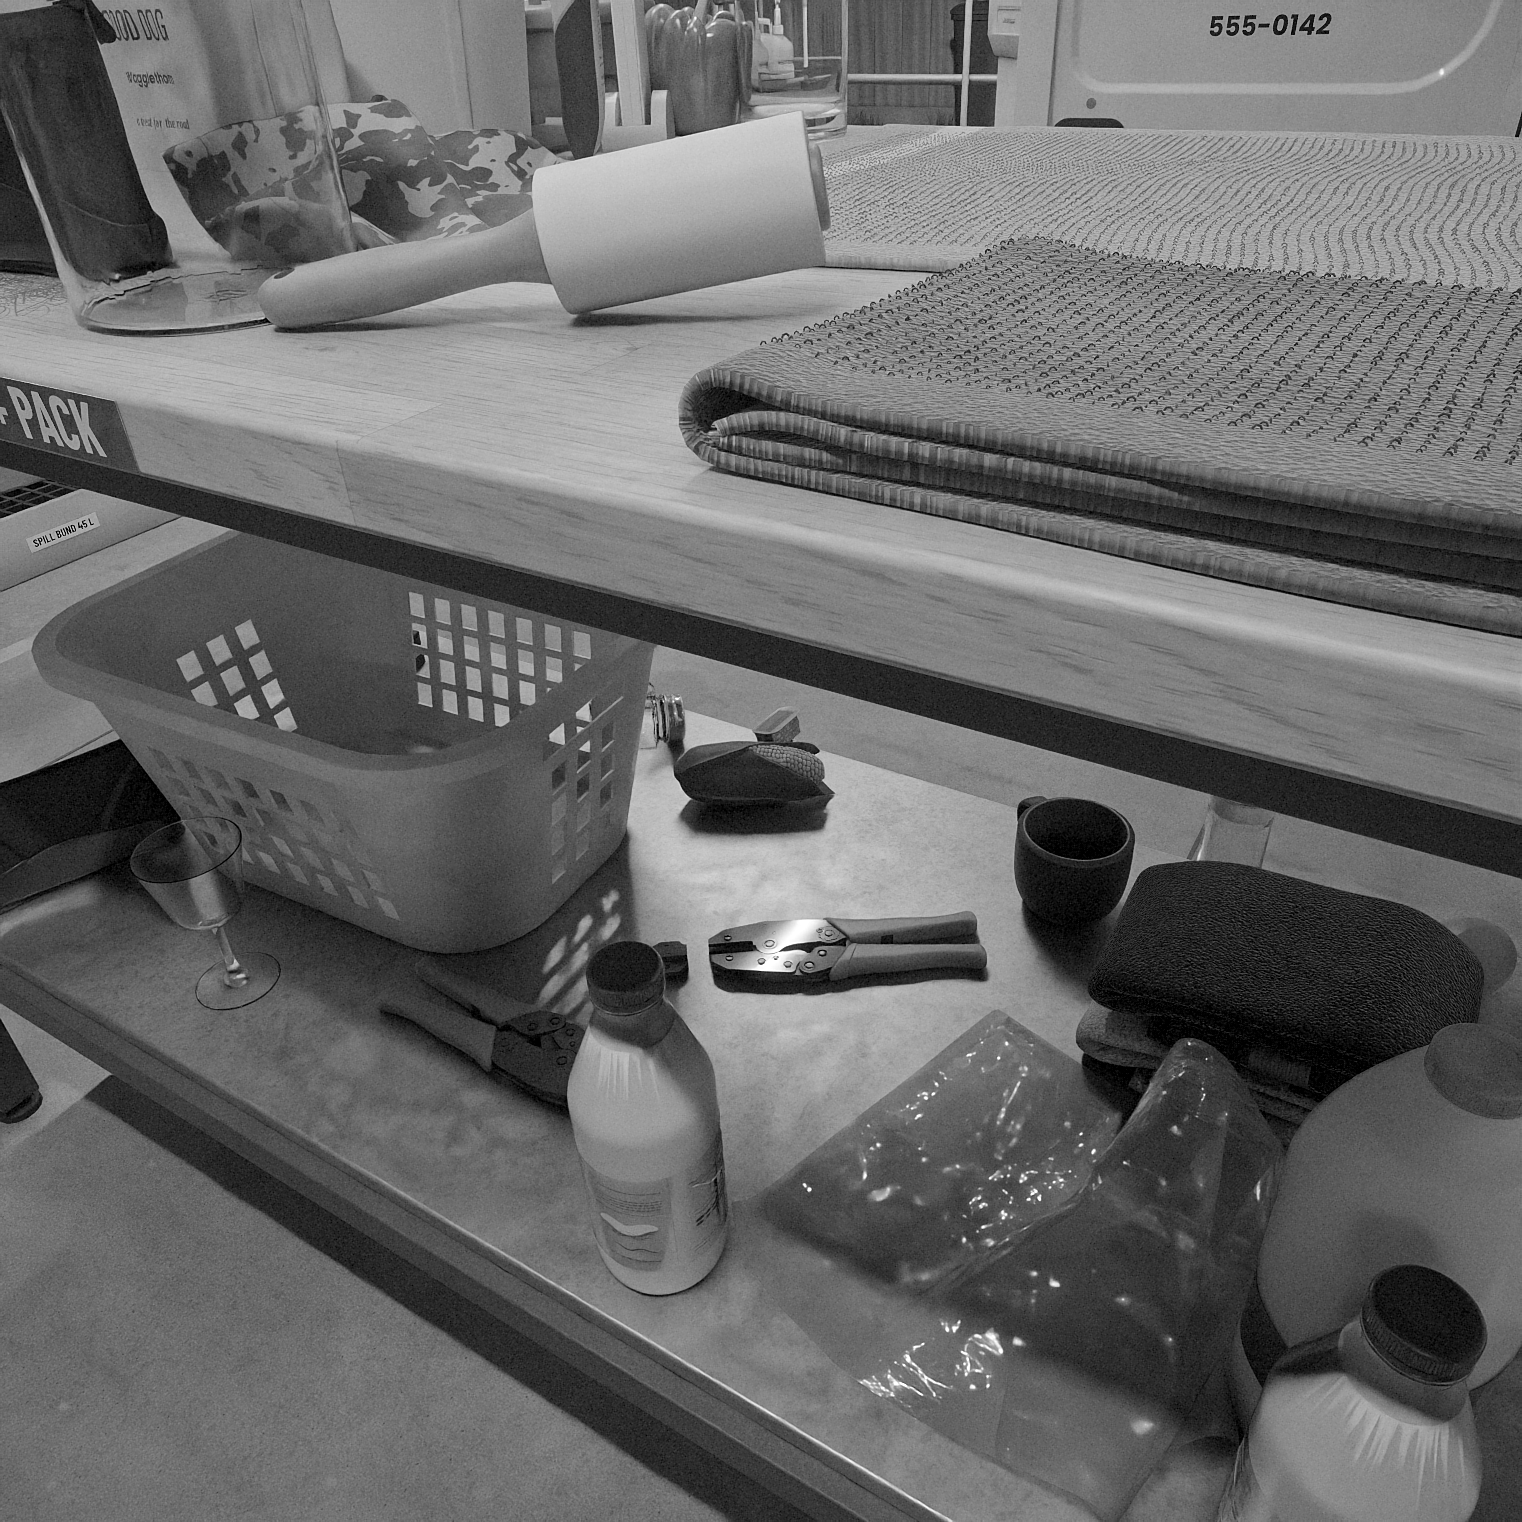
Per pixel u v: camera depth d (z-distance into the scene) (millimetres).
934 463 285
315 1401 987
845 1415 664
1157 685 257
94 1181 1177
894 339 344
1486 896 1432
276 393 401
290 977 973
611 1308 723
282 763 833
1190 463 252
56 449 448
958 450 281
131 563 2424
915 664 288
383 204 592
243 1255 1102
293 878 1016
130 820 1100
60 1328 1050
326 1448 955
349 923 1025
